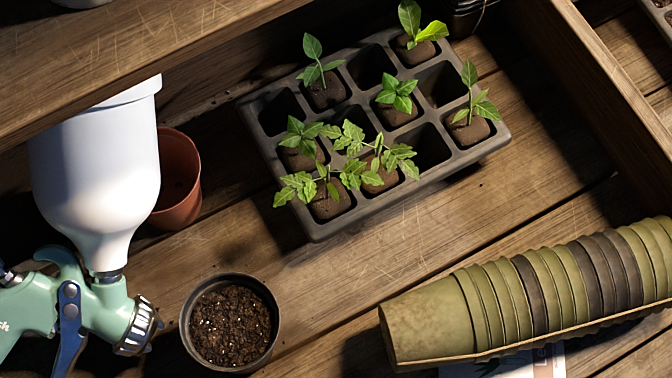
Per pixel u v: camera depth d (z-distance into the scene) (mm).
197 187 856
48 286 774
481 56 969
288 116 852
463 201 902
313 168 871
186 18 577
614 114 852
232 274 794
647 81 1062
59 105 556
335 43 983
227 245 893
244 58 937
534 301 763
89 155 699
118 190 718
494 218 893
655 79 1062
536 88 949
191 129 949
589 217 889
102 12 581
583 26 852
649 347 832
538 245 880
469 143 872
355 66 938
